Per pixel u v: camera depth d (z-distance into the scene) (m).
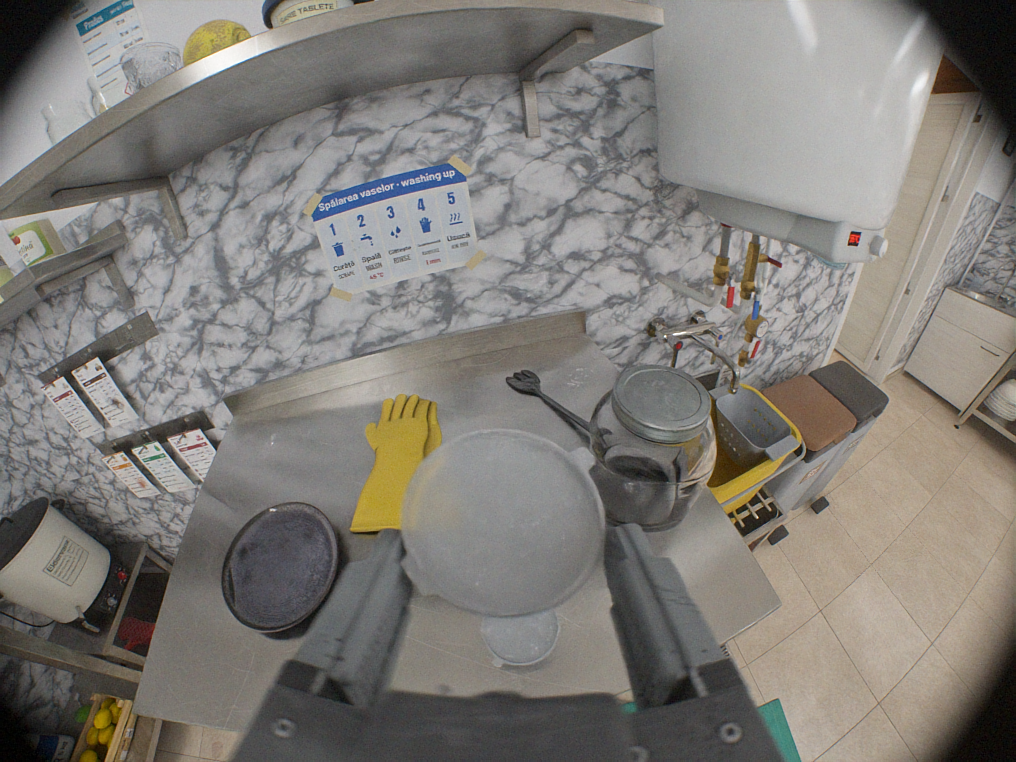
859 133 0.187
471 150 0.528
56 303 0.405
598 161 0.574
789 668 0.691
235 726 0.219
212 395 0.692
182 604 0.338
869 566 0.832
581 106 0.497
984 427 1.047
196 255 0.497
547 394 0.637
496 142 0.526
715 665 0.052
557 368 0.696
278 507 0.469
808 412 0.843
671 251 0.726
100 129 0.151
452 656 0.310
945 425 1.180
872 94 0.156
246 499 0.508
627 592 0.095
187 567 0.391
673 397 0.332
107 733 0.436
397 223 0.585
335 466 0.555
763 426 0.751
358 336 0.708
